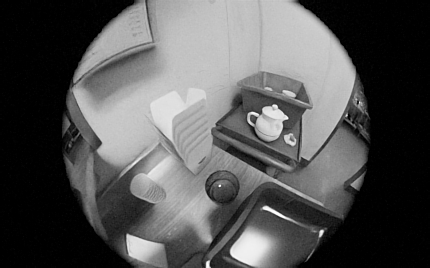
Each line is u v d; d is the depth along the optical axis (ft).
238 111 1.960
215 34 1.017
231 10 0.885
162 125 0.720
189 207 0.774
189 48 0.892
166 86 0.931
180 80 1.029
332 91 1.459
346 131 4.380
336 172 2.670
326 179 2.689
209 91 1.491
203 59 1.119
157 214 0.700
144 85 0.741
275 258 0.200
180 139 0.554
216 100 1.726
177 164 1.119
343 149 3.383
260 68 2.672
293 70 2.039
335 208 1.519
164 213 0.716
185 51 0.880
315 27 0.688
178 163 1.128
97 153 0.527
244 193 0.838
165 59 0.770
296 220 0.332
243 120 1.743
